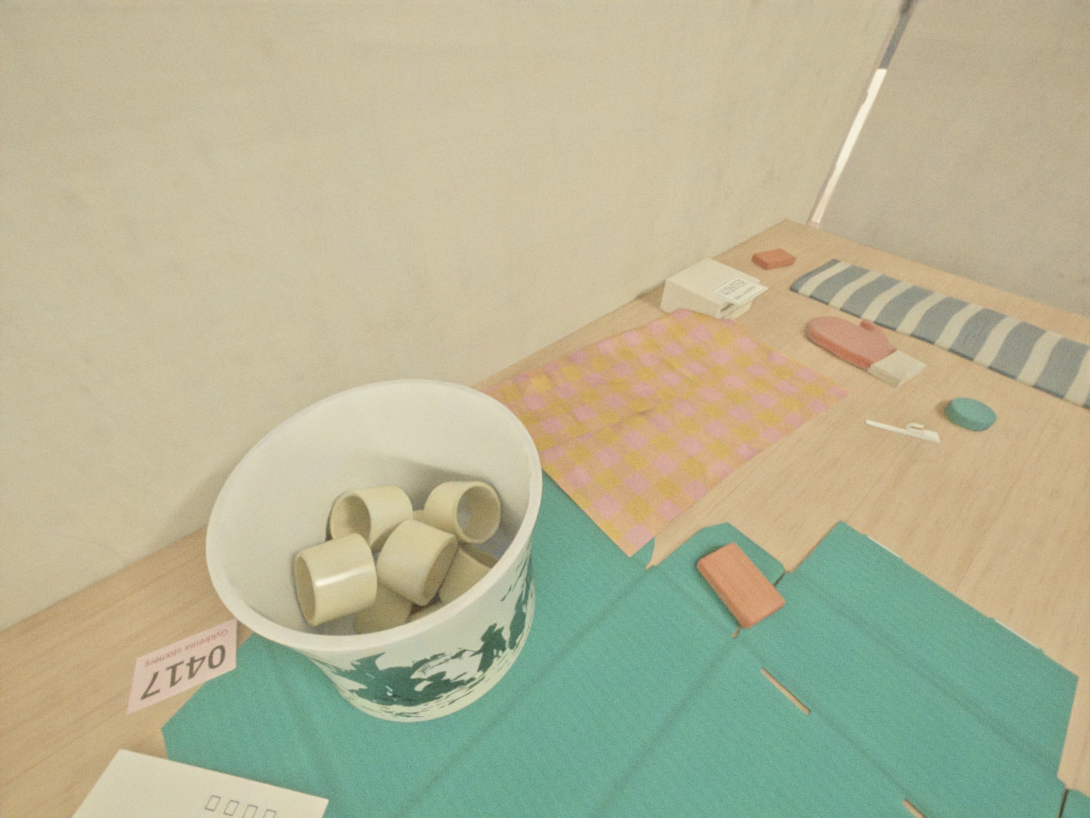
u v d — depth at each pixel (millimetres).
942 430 530
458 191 421
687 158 618
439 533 316
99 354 313
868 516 449
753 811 294
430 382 326
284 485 302
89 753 315
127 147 270
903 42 811
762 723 326
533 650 357
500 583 237
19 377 294
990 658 360
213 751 312
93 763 311
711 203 719
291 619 272
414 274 437
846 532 433
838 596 390
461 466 373
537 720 325
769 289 741
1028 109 745
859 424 534
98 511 368
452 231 439
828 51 706
